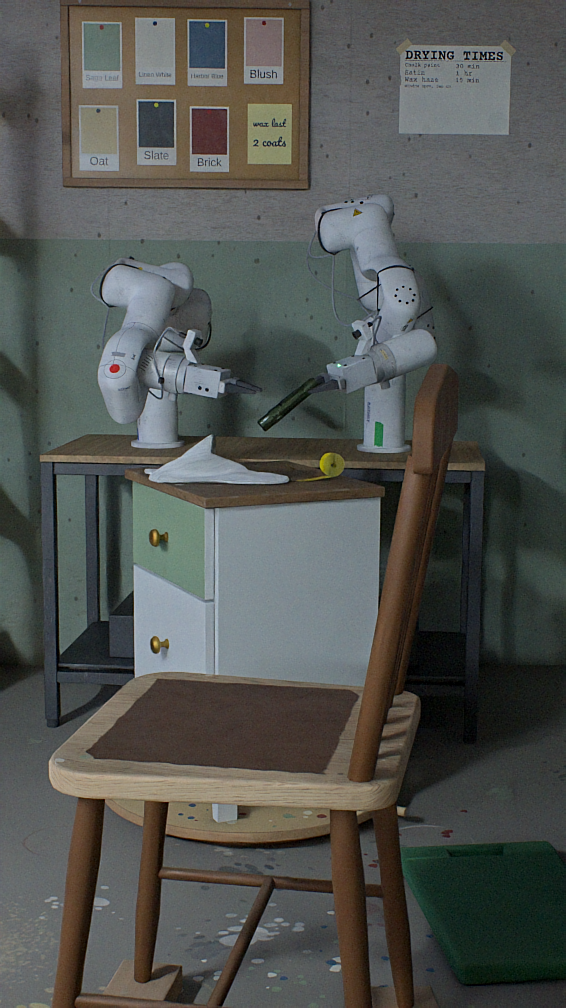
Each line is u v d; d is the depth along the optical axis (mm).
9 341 3556
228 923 2206
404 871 2360
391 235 2851
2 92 3459
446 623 3708
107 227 3519
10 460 3603
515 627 3716
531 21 3473
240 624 2464
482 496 2994
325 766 1509
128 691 1784
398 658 1647
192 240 3530
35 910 2246
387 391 3152
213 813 2518
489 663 3729
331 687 1809
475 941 2078
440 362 3599
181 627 2553
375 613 2584
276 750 1560
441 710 3326
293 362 3587
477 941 2078
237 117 3477
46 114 3471
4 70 3451
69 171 3477
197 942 2141
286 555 2484
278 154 3494
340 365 2666
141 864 1893
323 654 2547
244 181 3494
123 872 2394
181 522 2519
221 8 3435
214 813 2514
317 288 3559
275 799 1466
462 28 3470
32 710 3299
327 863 2439
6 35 3438
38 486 3616
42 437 3597
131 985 1933
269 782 1466
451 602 3700
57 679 3152
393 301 2696
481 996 1986
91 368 3573
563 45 3484
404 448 3175
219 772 1490
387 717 1685
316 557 2512
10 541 3636
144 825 1877
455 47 3475
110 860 2444
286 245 3540
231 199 3518
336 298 3565
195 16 3436
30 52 3446
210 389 2666
